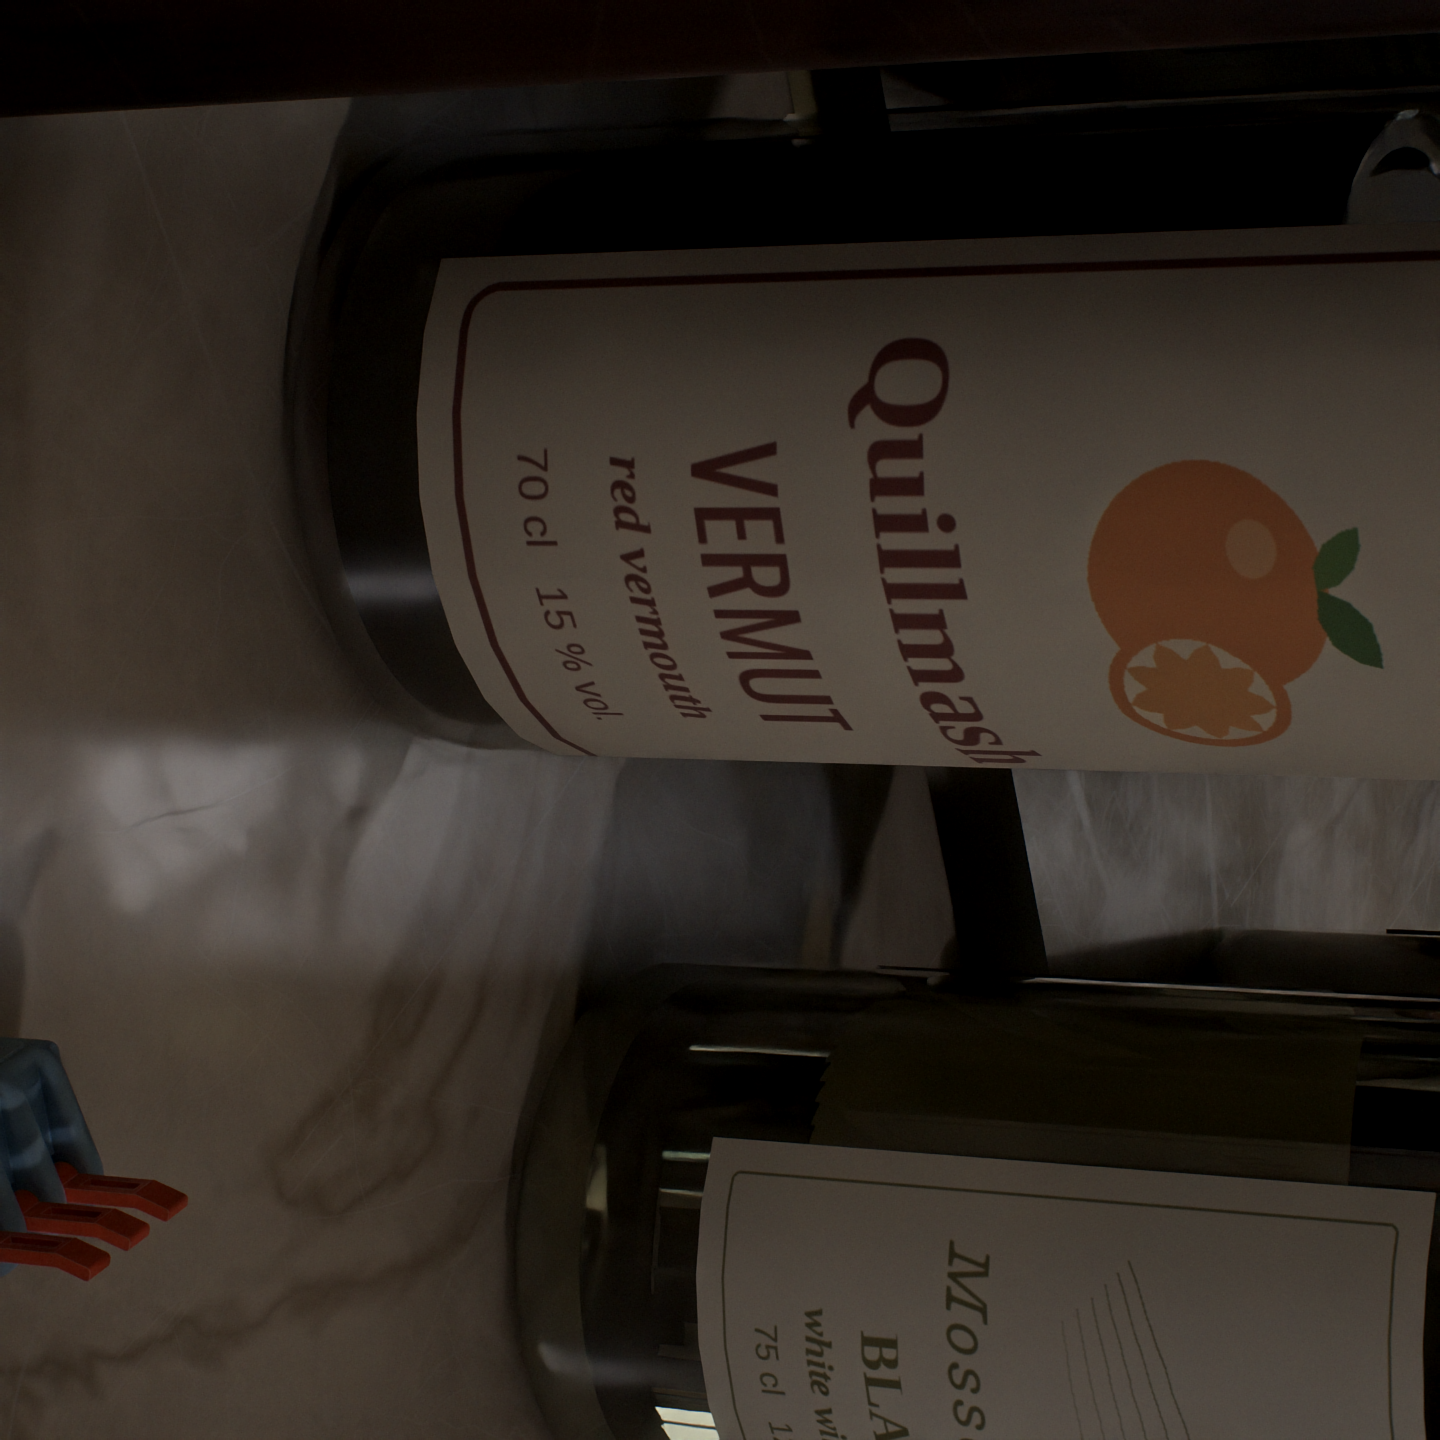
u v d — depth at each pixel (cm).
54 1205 40.7
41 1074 41.3
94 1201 41.0
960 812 68.3
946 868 69.0
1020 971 69.4
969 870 68.8
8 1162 40.9
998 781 67.6
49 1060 41.3
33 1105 41.2
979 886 68.9
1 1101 40.7
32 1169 40.8
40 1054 41.3
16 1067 41.0
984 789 67.8
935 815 68.5
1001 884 68.6
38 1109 41.3
